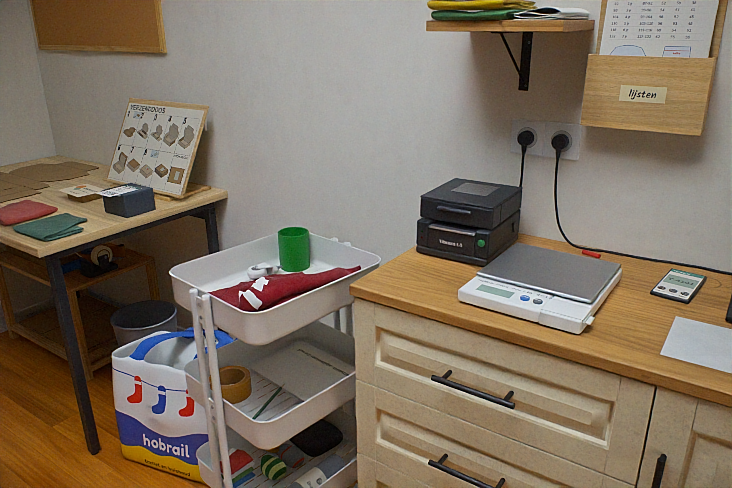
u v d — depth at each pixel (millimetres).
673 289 1188
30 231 1697
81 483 1810
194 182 2238
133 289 2729
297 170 1920
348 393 1456
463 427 1198
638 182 1337
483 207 1293
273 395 1479
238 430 1347
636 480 1017
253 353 1657
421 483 1316
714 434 912
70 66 2476
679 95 1181
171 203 1992
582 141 1380
